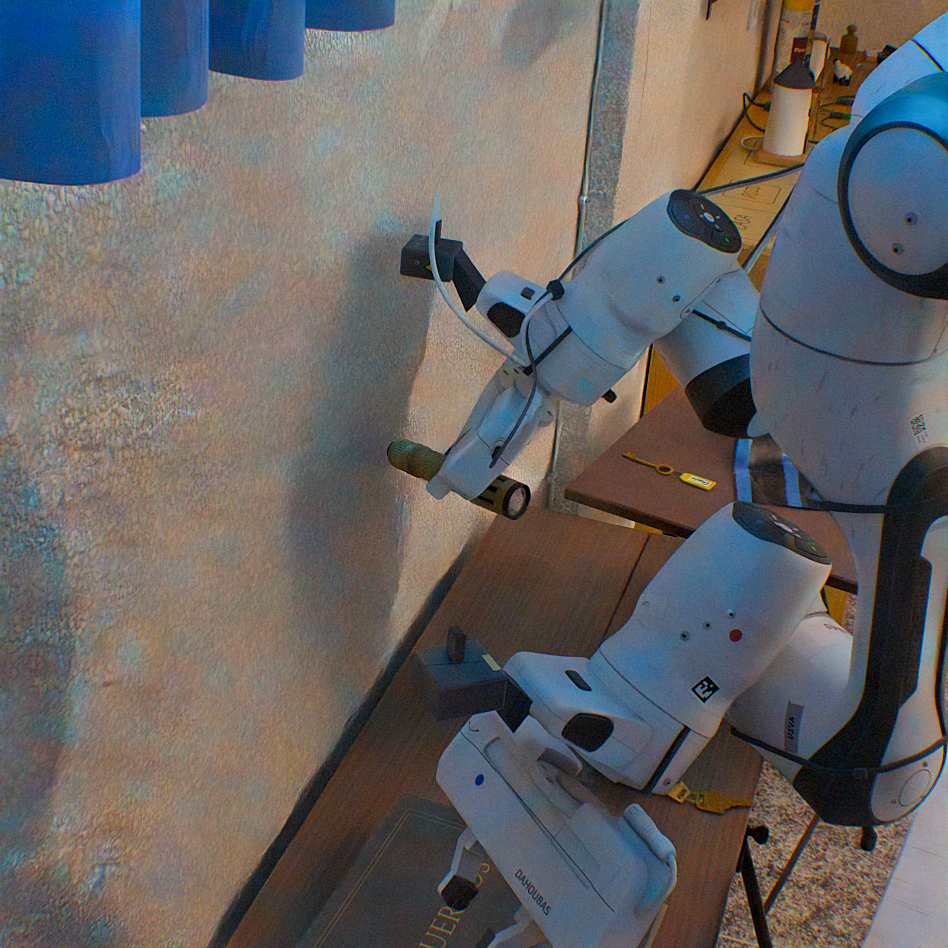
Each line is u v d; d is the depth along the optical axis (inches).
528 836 39.40
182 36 27.69
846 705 37.92
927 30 49.93
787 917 94.93
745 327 50.80
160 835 44.36
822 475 35.95
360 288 50.79
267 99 40.86
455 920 48.86
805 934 93.83
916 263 29.27
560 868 38.24
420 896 49.64
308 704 54.67
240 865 51.39
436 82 53.80
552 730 36.90
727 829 55.25
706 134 116.73
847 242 33.35
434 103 54.07
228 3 29.81
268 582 48.38
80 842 39.47
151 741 42.38
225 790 48.60
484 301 50.65
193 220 38.22
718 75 116.28
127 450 37.42
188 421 40.36
